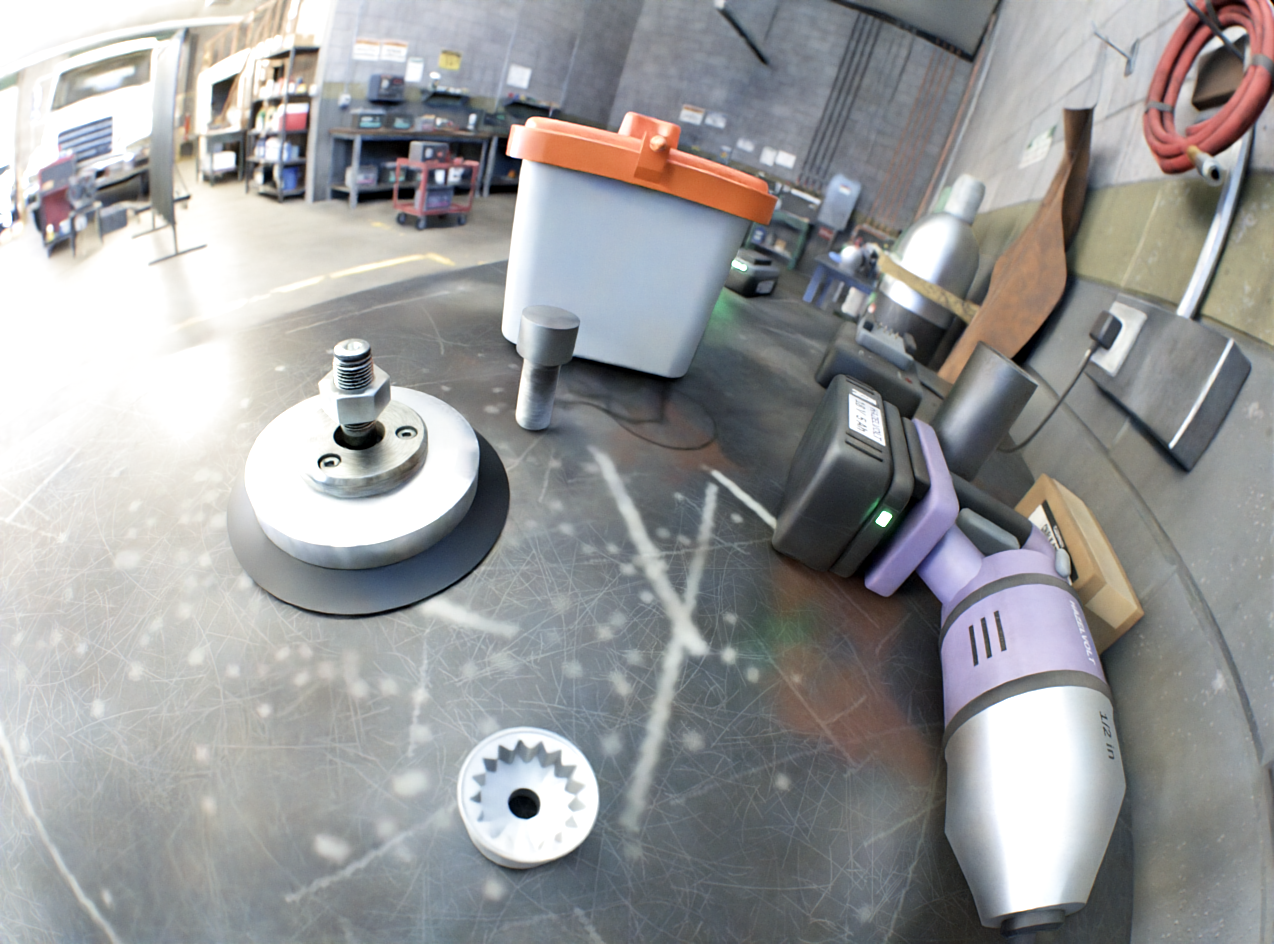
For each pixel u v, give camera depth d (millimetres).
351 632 140
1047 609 138
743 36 4503
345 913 73
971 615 167
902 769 150
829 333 632
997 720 120
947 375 758
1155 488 249
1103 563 227
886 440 206
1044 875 68
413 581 160
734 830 124
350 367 145
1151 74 218
